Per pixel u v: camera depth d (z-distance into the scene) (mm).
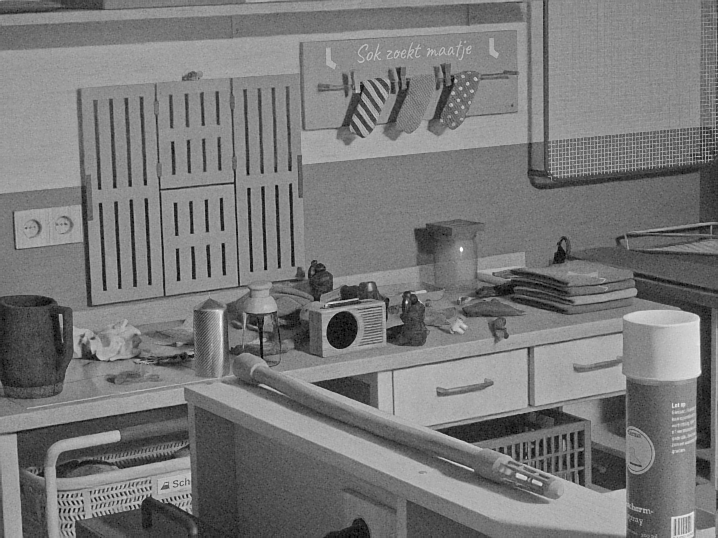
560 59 4591
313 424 1988
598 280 4067
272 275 4222
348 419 1968
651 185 4799
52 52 3897
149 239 4074
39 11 3660
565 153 4639
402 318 3792
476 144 4494
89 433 3940
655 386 1499
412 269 4428
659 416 1503
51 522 3481
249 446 2170
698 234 4457
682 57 4794
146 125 4008
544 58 4457
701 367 4937
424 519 1794
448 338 3860
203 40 4076
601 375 4059
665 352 1490
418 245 4446
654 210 4816
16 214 3894
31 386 3413
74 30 3916
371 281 3957
